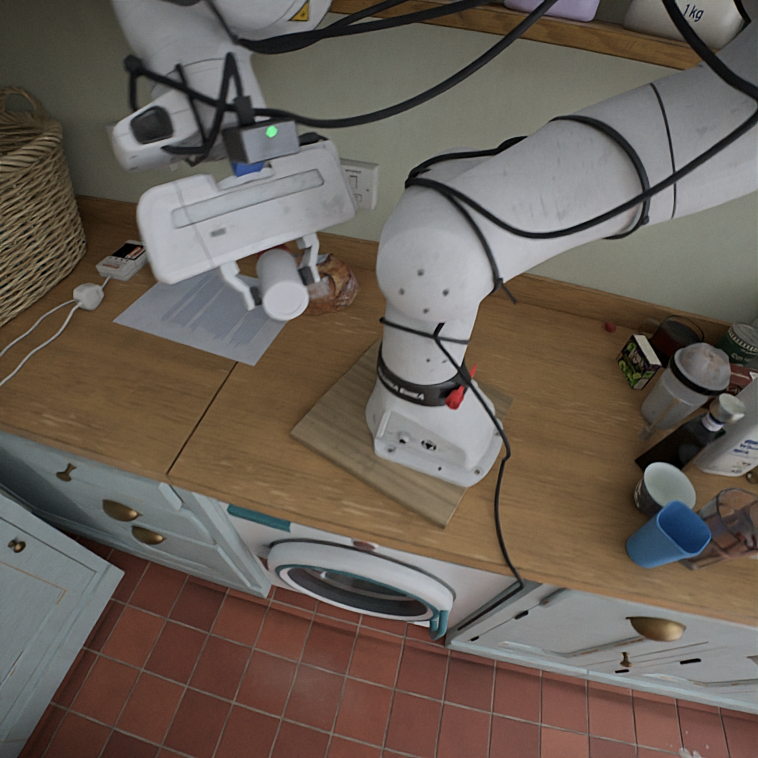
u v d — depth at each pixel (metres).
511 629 0.898
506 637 0.977
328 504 0.565
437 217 0.305
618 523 0.577
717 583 0.525
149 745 0.995
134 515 0.816
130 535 1.055
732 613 0.500
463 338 0.474
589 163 0.286
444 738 1.068
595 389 0.753
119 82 0.742
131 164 0.300
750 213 0.666
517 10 0.438
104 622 1.176
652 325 0.866
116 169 0.895
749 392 0.560
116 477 0.652
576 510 0.587
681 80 0.258
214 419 0.640
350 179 0.767
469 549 0.538
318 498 0.570
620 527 0.573
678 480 0.570
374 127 0.718
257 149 0.256
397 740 1.057
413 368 0.497
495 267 0.315
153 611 1.214
